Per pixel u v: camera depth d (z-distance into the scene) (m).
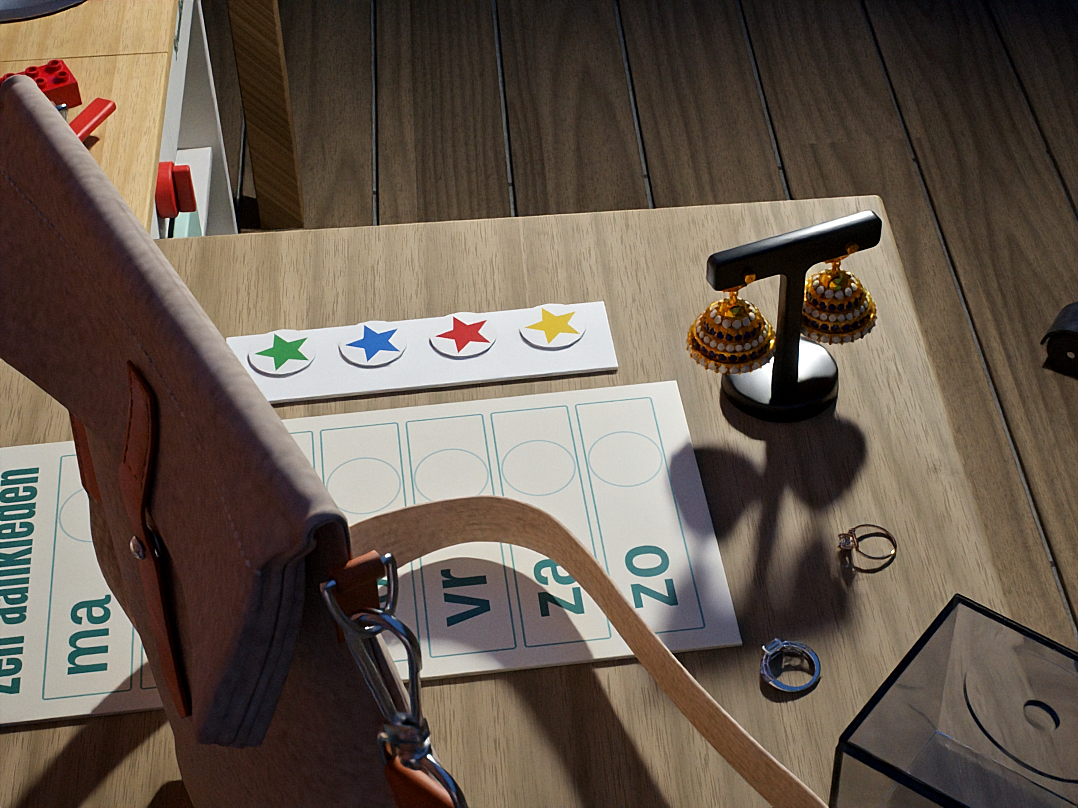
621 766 0.733
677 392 0.875
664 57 2.358
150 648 0.625
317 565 0.467
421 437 0.858
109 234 0.519
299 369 0.890
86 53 1.458
